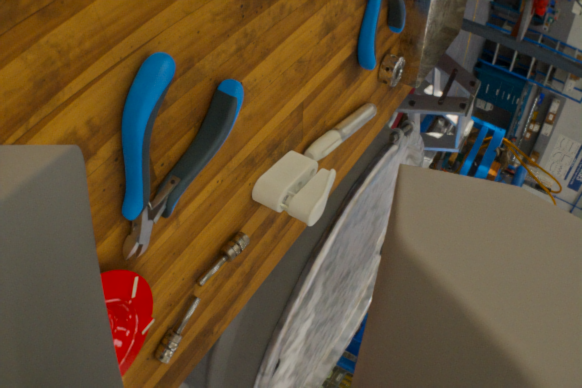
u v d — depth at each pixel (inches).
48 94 7.26
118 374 2.75
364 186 26.46
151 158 10.41
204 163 11.26
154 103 8.76
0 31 5.94
